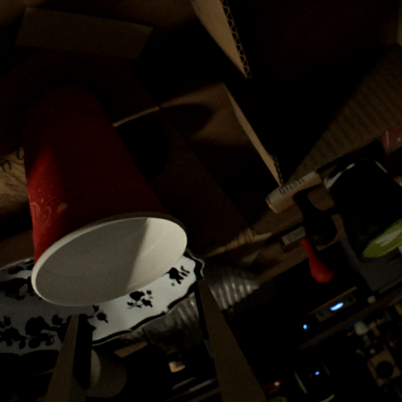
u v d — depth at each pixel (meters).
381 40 0.339
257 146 0.326
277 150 0.336
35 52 0.235
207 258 0.533
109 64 0.264
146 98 0.299
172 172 0.376
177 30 0.265
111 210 0.200
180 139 0.347
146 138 0.306
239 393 0.130
